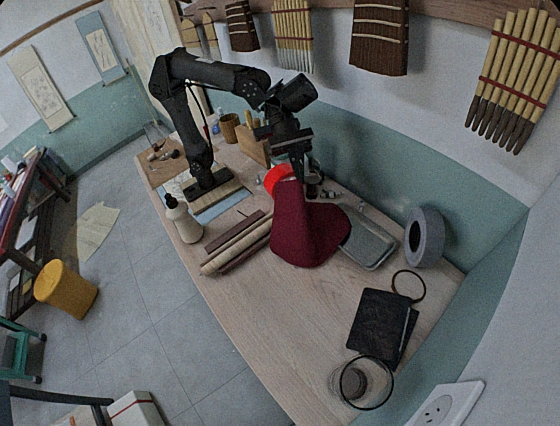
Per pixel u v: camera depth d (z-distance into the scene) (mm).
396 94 402
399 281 502
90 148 2828
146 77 2124
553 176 222
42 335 1276
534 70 149
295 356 437
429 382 227
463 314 306
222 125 903
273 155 517
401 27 250
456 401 134
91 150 2856
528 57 146
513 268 228
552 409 52
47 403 973
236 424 954
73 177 2852
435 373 233
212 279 576
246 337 474
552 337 88
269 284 548
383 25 269
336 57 455
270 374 419
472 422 103
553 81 136
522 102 183
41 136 2204
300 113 691
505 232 347
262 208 705
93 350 1251
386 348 396
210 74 434
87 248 1880
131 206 2163
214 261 565
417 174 477
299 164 493
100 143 2900
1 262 1041
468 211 407
